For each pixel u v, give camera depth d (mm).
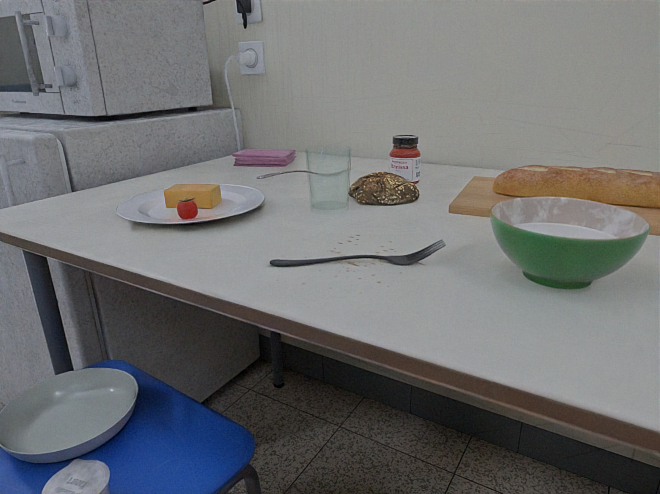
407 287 500
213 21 1341
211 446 676
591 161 960
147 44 1111
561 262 447
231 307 486
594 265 442
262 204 811
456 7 1003
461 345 396
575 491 1138
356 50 1147
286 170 1072
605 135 933
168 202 781
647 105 884
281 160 1092
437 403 1339
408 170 903
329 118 1242
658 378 350
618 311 444
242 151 1142
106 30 1022
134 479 626
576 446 1162
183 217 716
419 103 1106
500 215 546
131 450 674
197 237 659
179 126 1173
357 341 413
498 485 1158
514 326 422
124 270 568
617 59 887
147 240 652
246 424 1372
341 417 1392
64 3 971
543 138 992
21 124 1045
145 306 1176
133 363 1173
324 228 686
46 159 916
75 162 966
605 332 410
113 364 867
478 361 374
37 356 1173
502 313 445
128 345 1152
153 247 626
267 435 1329
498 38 979
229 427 710
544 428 1192
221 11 1317
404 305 463
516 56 972
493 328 420
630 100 895
